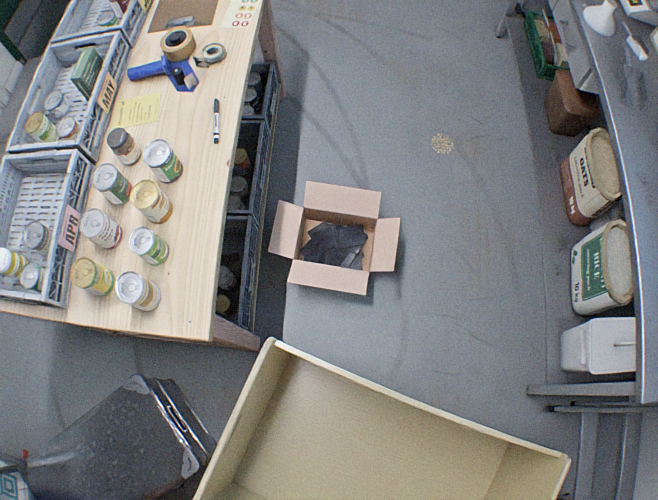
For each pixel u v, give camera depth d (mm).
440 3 2356
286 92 2173
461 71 2209
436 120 2122
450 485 1598
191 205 1091
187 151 1133
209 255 1056
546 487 1167
